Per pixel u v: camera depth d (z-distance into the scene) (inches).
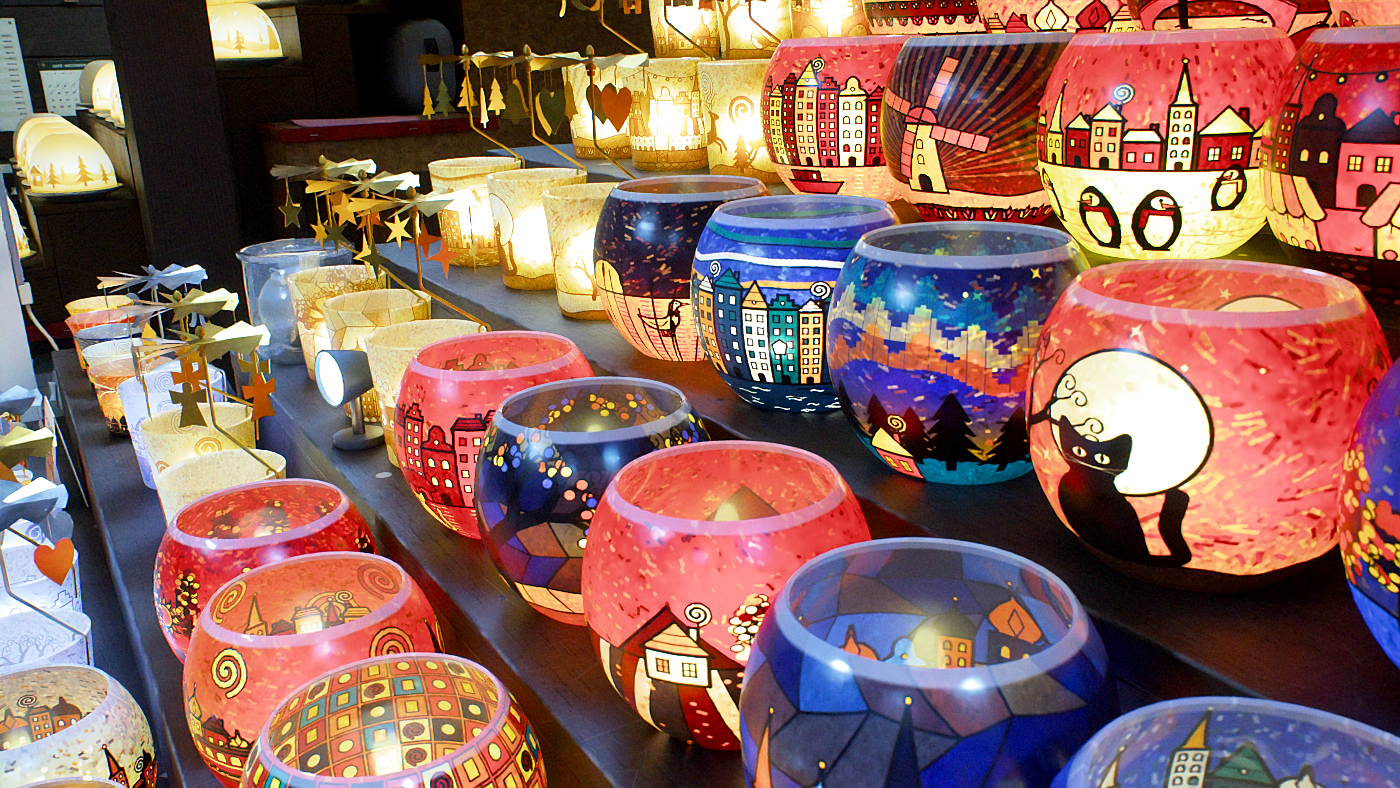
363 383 29.83
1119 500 14.49
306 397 34.68
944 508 17.96
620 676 16.72
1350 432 13.76
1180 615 14.61
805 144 27.01
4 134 134.43
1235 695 13.16
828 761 12.33
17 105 134.37
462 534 24.81
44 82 135.12
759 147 31.32
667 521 15.97
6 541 33.46
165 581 23.46
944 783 11.91
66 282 63.04
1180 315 13.93
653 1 42.53
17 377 52.85
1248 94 18.93
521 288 33.90
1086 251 21.52
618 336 28.55
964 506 18.01
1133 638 14.27
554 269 30.43
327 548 23.79
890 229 20.12
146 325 32.29
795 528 15.95
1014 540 16.80
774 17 38.67
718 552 15.68
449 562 23.60
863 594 15.69
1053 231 19.37
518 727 17.23
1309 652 13.72
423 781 15.74
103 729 22.90
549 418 22.81
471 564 23.48
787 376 21.70
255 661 19.24
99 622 34.44
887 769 12.02
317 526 23.81
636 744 17.44
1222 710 11.53
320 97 67.19
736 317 21.54
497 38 71.33
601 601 16.55
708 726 16.43
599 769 16.98
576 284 29.88
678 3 33.85
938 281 17.43
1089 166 19.96
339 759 19.18
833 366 19.08
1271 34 19.33
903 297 17.63
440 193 28.65
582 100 38.51
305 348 35.85
